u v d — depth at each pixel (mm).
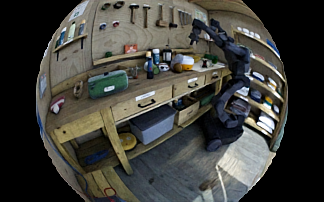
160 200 726
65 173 257
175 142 1478
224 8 1210
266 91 1302
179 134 1610
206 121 1541
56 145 375
